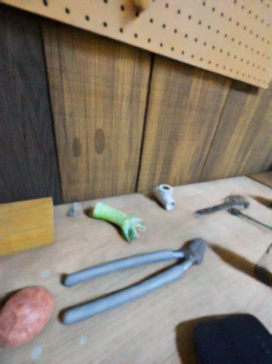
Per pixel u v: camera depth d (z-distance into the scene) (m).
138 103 0.334
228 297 0.229
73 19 0.215
